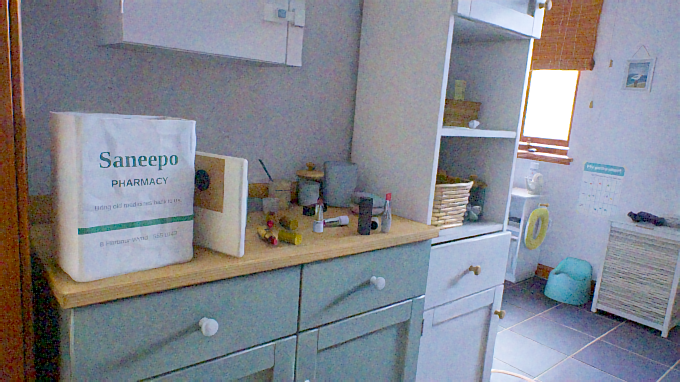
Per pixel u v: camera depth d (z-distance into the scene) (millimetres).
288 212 1188
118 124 665
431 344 1316
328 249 923
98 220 669
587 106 3186
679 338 2638
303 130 1318
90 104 963
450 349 1386
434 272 1246
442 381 1390
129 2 815
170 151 728
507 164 1451
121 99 999
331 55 1332
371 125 1346
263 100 1219
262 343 886
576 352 2387
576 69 3137
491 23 1206
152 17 844
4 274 637
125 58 990
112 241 688
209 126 1137
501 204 1474
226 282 801
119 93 995
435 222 1316
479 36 1399
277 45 1017
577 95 3230
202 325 763
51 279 684
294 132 1300
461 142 1571
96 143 649
